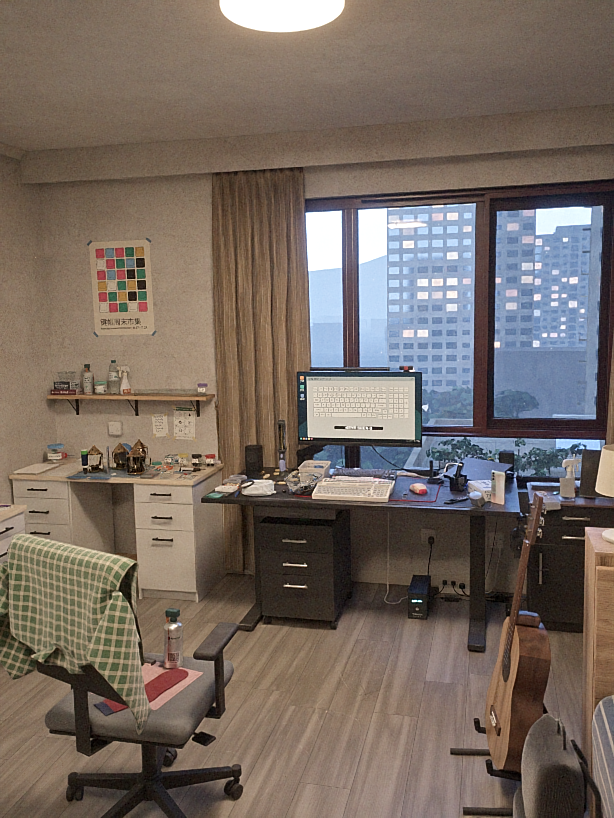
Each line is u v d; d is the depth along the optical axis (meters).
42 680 3.580
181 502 4.379
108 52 2.954
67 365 5.049
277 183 4.492
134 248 4.820
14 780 2.833
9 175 4.626
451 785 2.739
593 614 2.457
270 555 4.039
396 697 3.347
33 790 2.771
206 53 2.979
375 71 3.247
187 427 4.900
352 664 3.659
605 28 2.829
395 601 4.421
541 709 2.555
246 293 4.593
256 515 3.884
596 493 3.871
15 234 4.684
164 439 4.952
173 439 4.935
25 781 2.825
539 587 3.934
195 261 4.735
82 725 2.329
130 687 2.060
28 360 4.823
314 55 3.026
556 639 3.894
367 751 2.951
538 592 3.939
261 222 4.532
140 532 4.470
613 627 2.398
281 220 4.492
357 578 4.747
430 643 3.869
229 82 3.358
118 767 2.889
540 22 2.745
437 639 3.913
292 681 3.506
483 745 2.980
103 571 2.103
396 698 3.339
